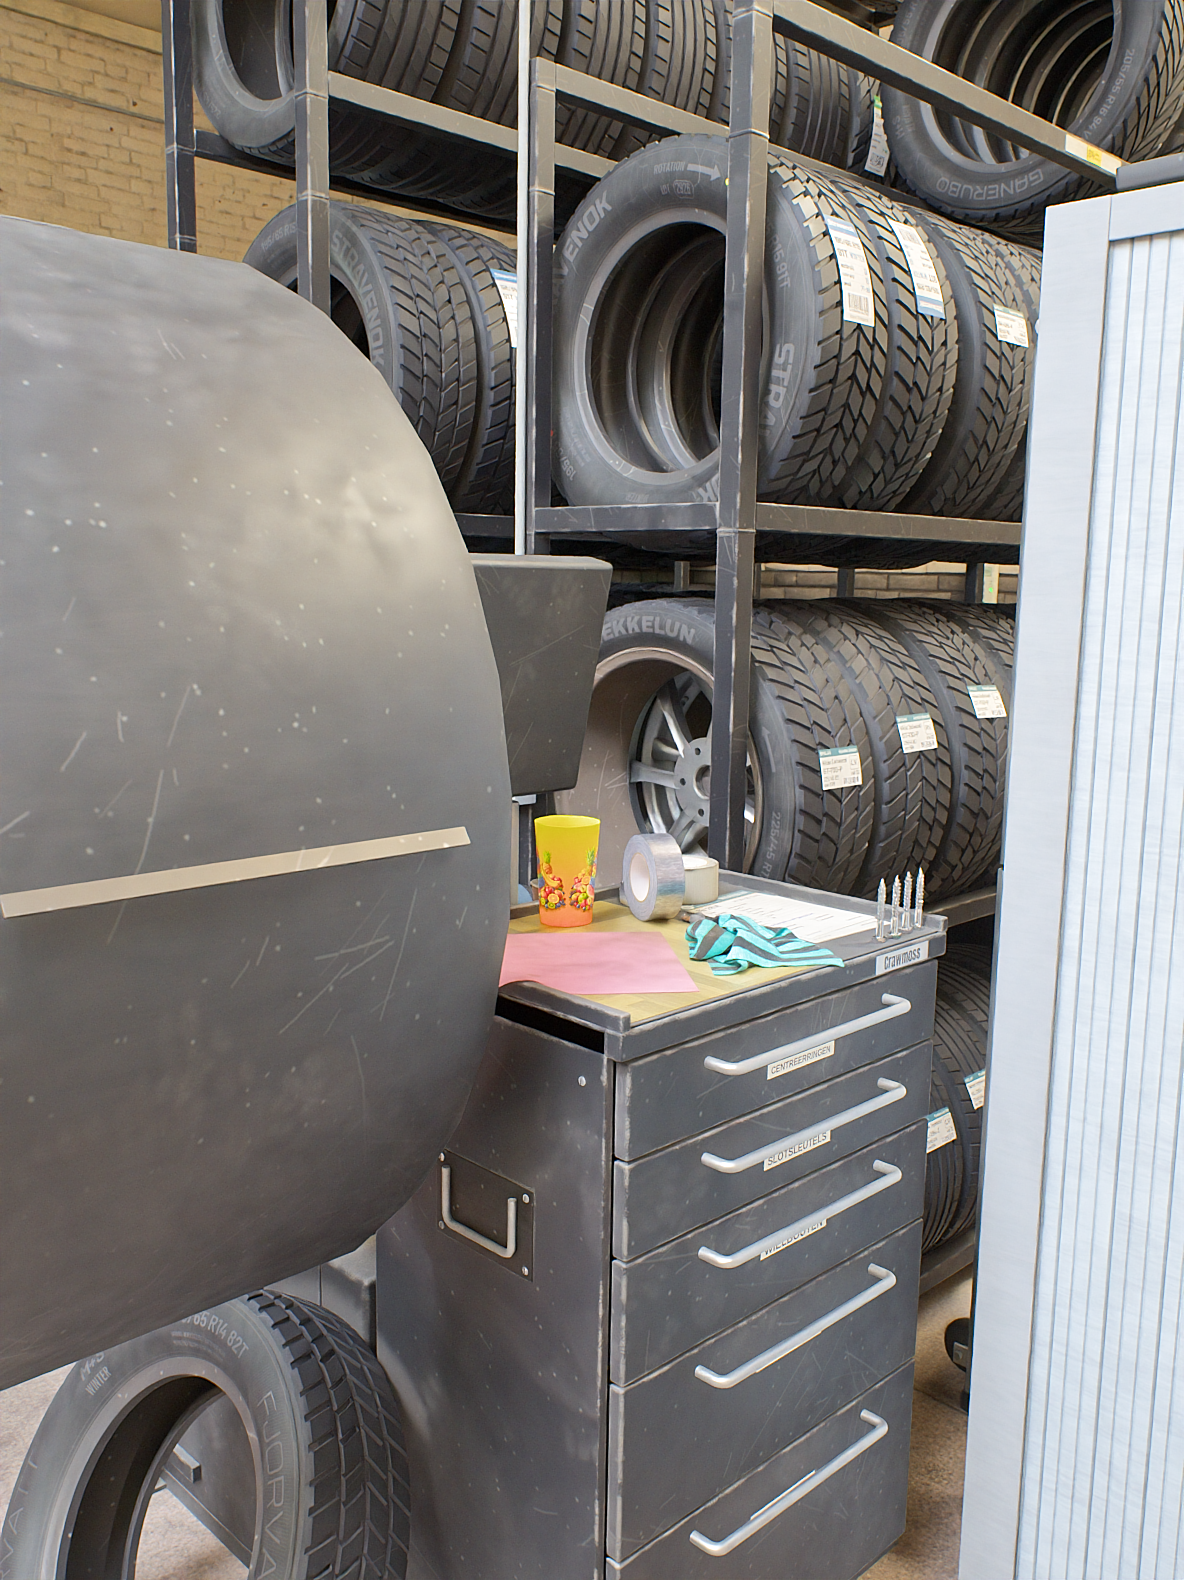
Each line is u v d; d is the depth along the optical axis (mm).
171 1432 1774
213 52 2578
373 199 2872
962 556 2772
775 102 2920
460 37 2391
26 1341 1110
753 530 1998
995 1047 1735
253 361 1202
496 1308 1479
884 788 2210
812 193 1989
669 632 2182
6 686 927
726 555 1993
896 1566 1988
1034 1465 1767
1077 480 1587
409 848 1149
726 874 1935
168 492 1058
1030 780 1666
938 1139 2530
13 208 6202
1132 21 2565
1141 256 1523
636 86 2691
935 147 2909
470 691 1205
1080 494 1586
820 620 2310
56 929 949
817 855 2103
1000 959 1718
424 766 1166
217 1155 1113
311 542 1128
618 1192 1344
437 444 2431
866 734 2193
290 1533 1414
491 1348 1492
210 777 1027
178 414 1101
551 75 2191
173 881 1001
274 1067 1113
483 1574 1543
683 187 2082
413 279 2363
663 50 2673
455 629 1208
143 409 1081
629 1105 1324
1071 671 1615
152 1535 2024
